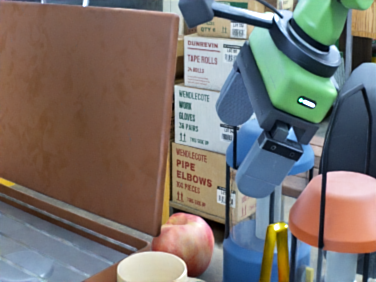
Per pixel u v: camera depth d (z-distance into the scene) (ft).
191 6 1.743
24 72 3.402
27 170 3.420
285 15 1.852
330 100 1.773
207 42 9.171
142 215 2.923
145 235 3.528
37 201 3.357
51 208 3.291
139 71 2.896
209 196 9.583
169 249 2.923
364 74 4.203
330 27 1.741
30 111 3.382
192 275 2.974
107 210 3.059
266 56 1.841
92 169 3.109
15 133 3.471
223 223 9.477
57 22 3.223
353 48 15.777
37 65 3.332
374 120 3.912
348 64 10.121
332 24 1.738
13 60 3.458
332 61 1.788
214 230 10.079
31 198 3.387
